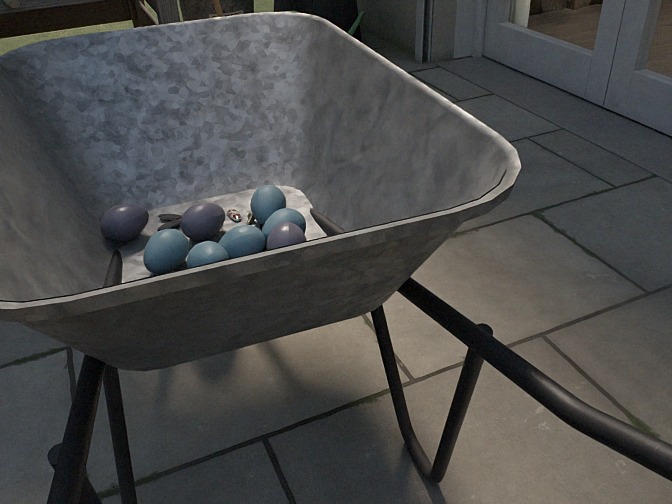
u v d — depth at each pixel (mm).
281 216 923
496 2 2616
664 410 1074
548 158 1916
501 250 1506
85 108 1107
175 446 1054
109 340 590
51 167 971
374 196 906
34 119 1025
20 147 894
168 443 1060
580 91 2307
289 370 1195
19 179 821
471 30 2770
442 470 907
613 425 505
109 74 1137
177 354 680
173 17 2181
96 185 1061
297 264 569
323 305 691
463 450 1023
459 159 738
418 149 818
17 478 1011
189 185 1105
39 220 805
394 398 1004
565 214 1634
